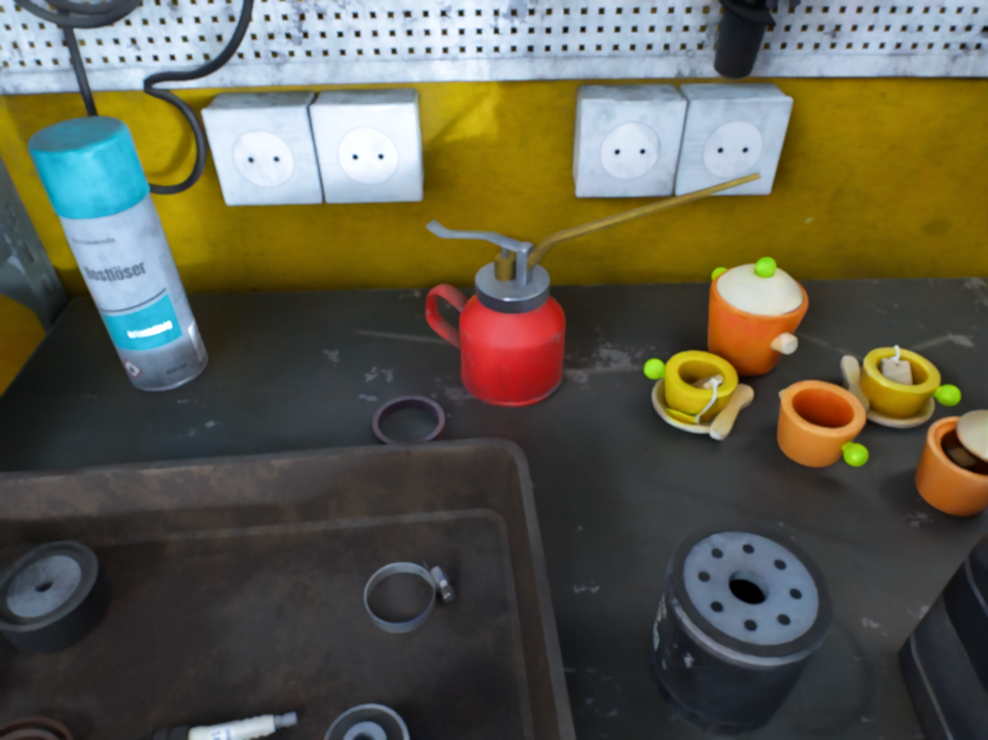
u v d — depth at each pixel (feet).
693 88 1.901
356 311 2.143
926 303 2.148
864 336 2.025
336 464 1.442
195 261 2.266
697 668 1.072
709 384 1.698
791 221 2.227
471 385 1.834
